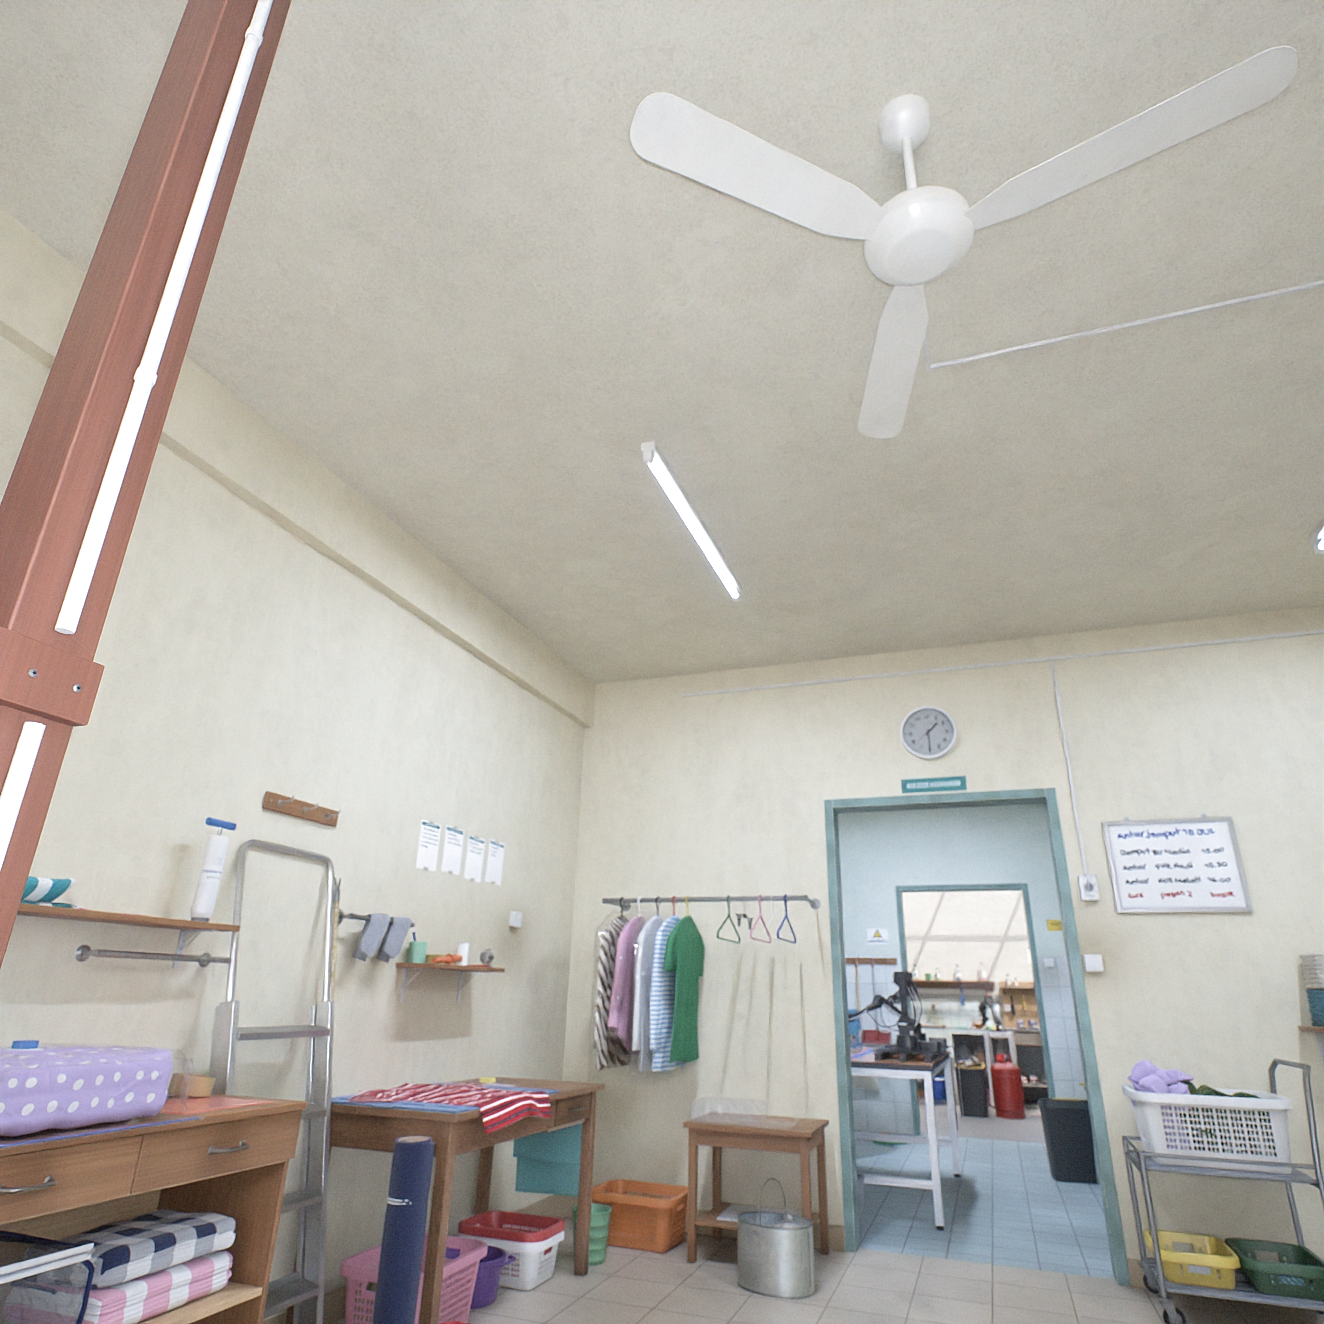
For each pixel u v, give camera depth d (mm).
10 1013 2069
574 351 2642
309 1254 2615
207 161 979
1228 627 4295
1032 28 1736
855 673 4901
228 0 1052
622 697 5387
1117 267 2293
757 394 2811
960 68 1814
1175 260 2267
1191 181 2050
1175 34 1741
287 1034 2693
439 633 3980
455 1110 2758
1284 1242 3400
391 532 3617
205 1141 2029
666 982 4209
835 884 4505
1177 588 4042
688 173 1624
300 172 2083
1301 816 3897
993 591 4116
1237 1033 3693
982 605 4264
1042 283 2350
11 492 805
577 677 5240
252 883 2801
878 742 4708
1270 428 2913
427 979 3618
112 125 1980
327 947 2998
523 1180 3801
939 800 4474
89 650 793
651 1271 3549
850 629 4578
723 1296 3274
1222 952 3816
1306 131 1926
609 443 3080
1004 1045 10378
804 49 1785
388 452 3163
